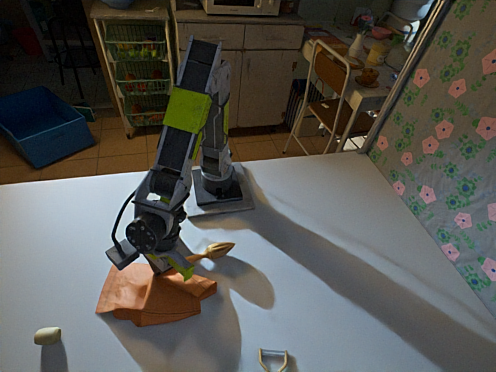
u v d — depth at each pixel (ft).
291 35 5.699
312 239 2.615
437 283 2.443
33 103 6.823
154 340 1.911
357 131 5.529
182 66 1.624
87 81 8.478
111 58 5.537
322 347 1.995
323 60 5.019
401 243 2.695
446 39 2.406
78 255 2.263
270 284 2.272
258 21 5.303
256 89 6.413
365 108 4.632
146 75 6.848
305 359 1.931
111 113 7.514
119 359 1.815
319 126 7.656
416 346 2.068
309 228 2.698
